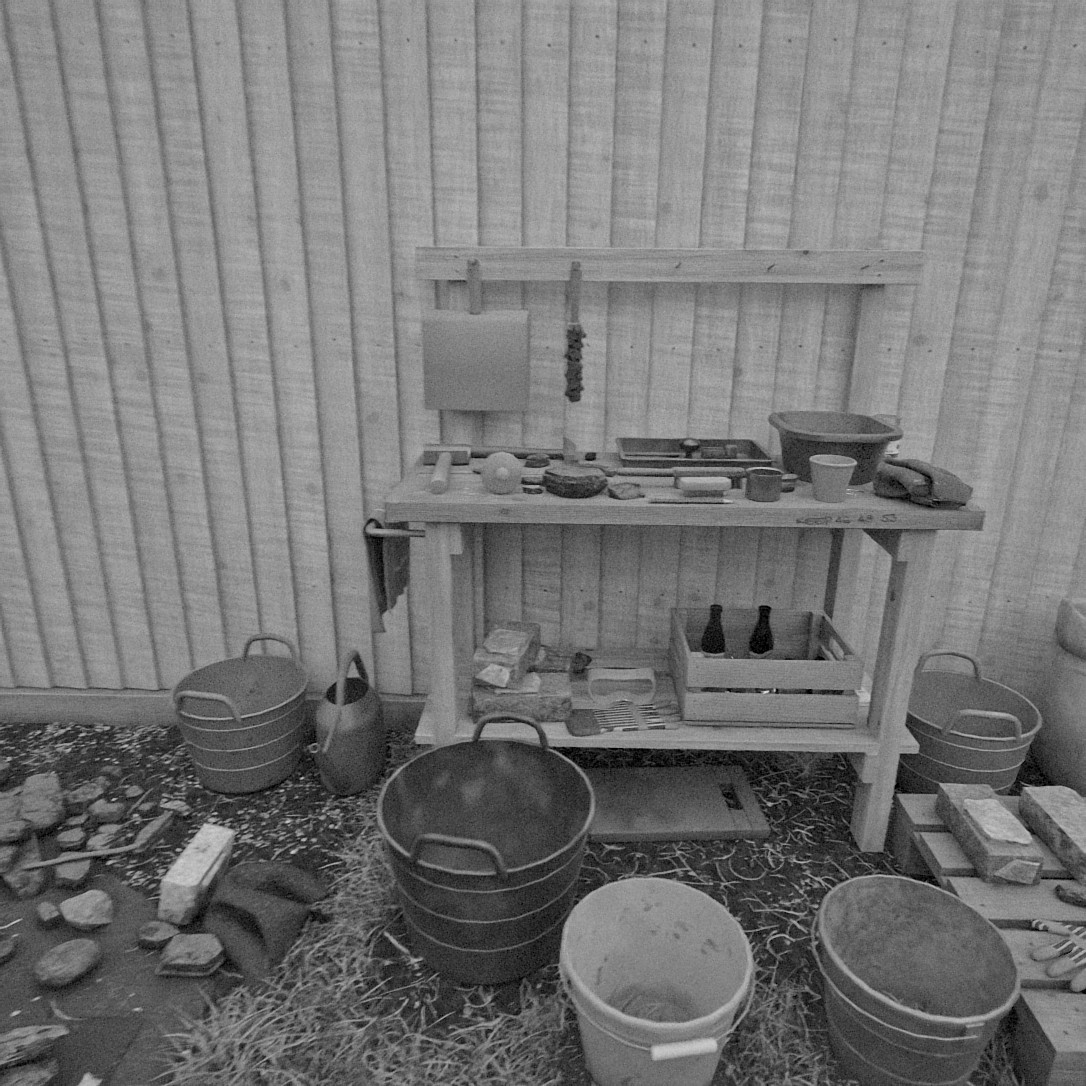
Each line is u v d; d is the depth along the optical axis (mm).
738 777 1955
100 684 2210
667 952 1374
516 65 1706
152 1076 1252
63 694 2188
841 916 1362
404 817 1547
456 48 1702
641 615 2113
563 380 1912
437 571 1566
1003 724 1974
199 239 1834
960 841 1571
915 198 1774
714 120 1741
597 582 2074
